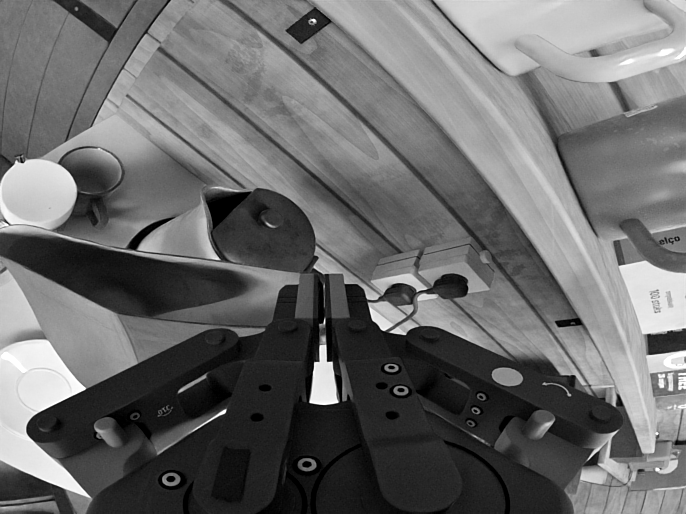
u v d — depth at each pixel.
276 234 0.356
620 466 0.764
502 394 0.074
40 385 0.326
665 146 0.117
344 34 0.298
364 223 0.533
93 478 0.052
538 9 0.091
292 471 0.055
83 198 0.360
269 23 0.304
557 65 0.095
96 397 0.067
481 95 0.095
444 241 0.512
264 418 0.061
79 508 0.809
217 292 0.353
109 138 0.468
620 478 0.802
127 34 0.389
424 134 0.375
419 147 0.392
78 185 0.420
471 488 0.050
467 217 0.459
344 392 0.083
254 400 0.065
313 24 0.291
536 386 0.074
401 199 0.470
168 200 0.517
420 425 0.060
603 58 0.082
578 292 0.153
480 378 0.078
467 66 0.095
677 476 0.858
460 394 0.096
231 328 0.146
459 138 0.110
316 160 0.456
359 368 0.076
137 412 0.069
